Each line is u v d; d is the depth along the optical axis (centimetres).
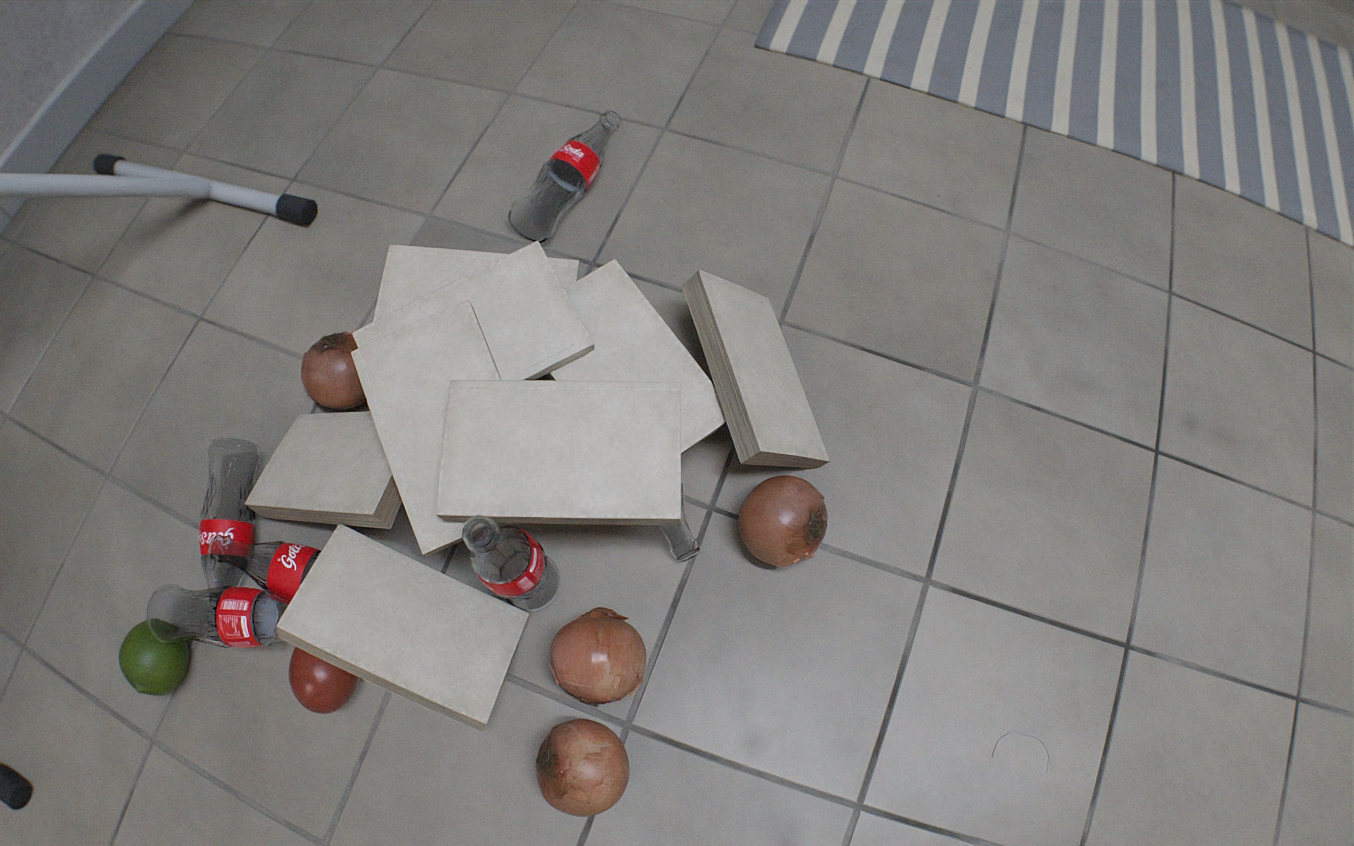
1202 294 77.8
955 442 71.0
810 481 69.6
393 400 58.9
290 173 84.7
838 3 94.8
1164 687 61.5
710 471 70.0
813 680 62.7
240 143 87.1
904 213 81.4
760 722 61.3
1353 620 63.0
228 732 60.1
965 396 72.8
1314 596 64.2
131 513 68.0
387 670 55.0
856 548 67.1
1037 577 65.8
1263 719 59.8
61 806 56.3
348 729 60.7
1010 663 62.9
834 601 65.3
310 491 62.2
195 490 69.0
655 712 61.7
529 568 55.7
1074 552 66.7
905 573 66.3
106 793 57.2
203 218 82.4
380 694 61.9
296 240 80.7
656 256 79.1
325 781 58.8
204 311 77.4
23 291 79.1
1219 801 57.2
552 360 63.1
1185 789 57.8
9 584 64.6
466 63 91.3
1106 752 59.6
